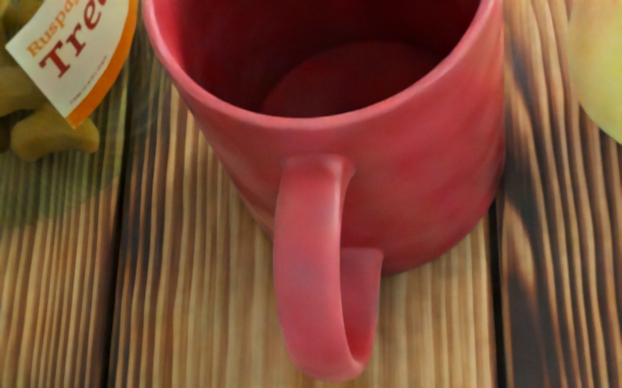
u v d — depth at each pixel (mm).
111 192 334
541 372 287
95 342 314
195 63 274
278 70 330
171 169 333
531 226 304
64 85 282
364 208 259
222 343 307
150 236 325
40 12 260
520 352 290
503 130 292
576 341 289
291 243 225
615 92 265
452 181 266
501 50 252
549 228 303
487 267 302
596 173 307
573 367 286
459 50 220
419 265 303
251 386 300
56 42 270
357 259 283
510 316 295
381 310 302
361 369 261
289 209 227
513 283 298
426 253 297
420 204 266
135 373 308
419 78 325
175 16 258
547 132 315
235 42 300
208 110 229
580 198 305
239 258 316
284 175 232
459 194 276
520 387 287
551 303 294
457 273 303
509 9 334
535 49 326
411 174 249
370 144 229
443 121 235
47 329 318
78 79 285
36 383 312
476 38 221
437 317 299
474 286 300
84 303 320
